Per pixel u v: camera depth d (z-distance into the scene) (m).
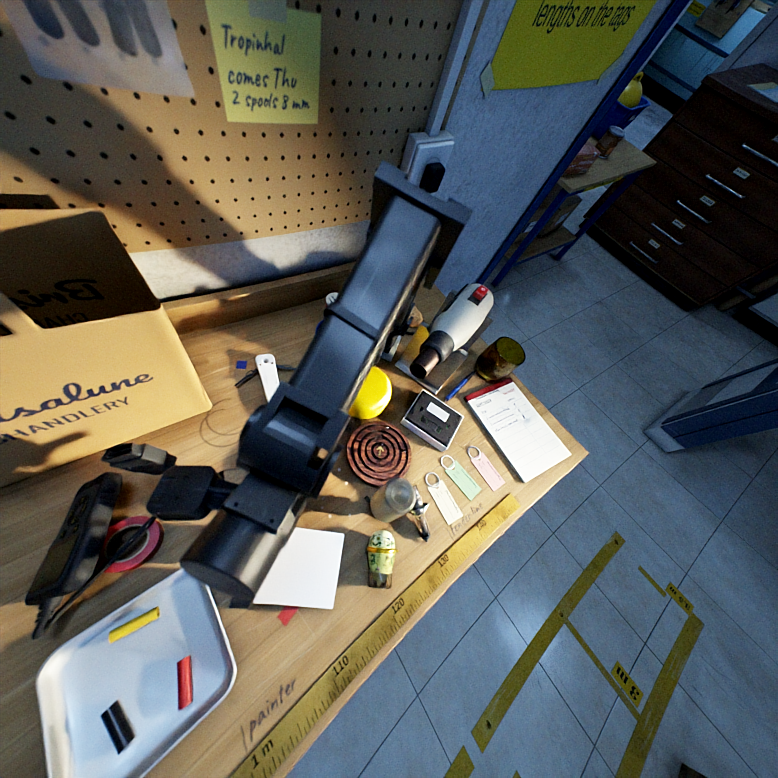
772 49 2.681
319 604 0.442
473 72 0.571
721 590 1.664
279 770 0.396
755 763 1.373
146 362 0.392
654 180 2.659
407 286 0.259
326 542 0.477
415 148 0.556
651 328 2.608
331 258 0.702
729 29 4.602
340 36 0.412
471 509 0.589
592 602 1.471
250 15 0.360
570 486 1.727
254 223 0.519
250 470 0.262
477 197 0.839
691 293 2.731
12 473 0.439
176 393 0.470
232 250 0.558
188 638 0.418
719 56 4.693
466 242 0.986
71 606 0.414
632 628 1.468
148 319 0.345
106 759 0.372
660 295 2.863
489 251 1.130
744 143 2.329
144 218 0.439
